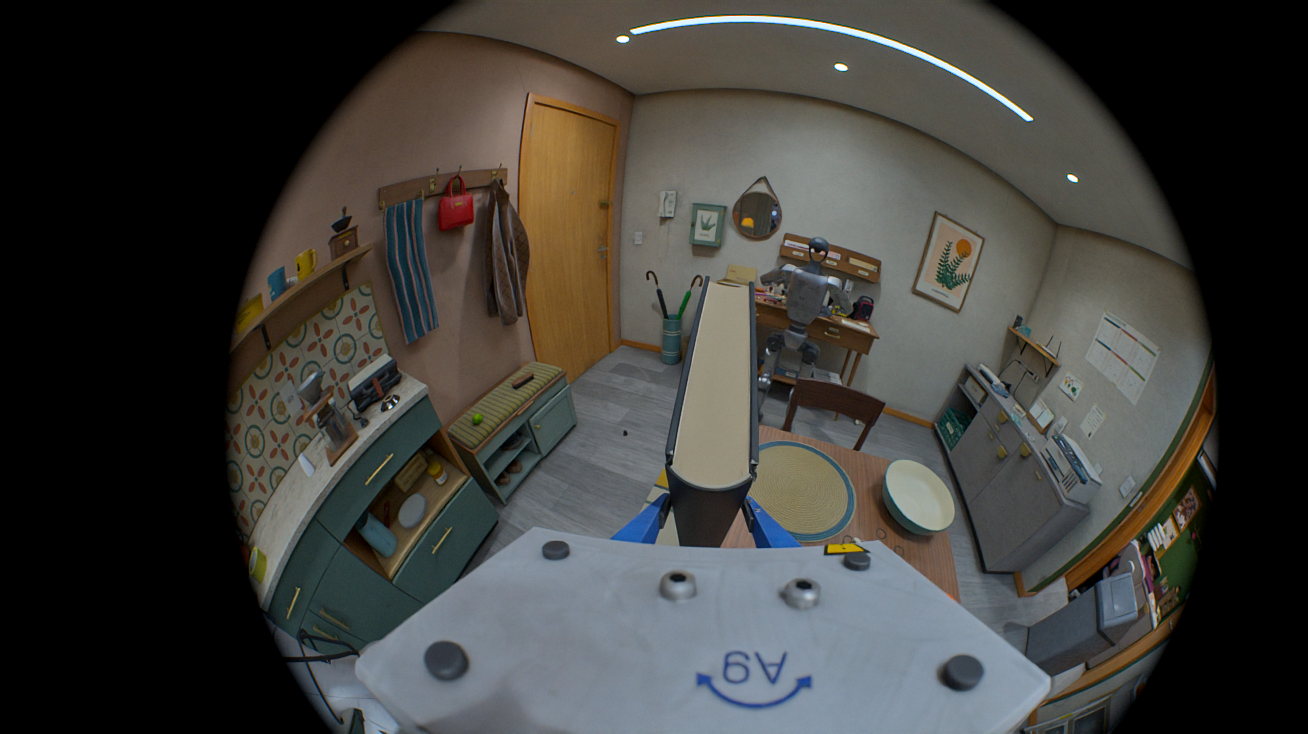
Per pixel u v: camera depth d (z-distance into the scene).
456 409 1.108
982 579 1.159
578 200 1.438
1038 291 1.253
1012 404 1.477
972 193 1.100
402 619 0.430
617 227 1.996
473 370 1.173
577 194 1.398
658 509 0.119
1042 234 0.947
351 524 0.306
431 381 0.907
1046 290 1.149
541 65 0.446
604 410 1.971
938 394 2.199
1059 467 0.816
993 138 0.528
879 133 1.105
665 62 0.751
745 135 1.385
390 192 0.293
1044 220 0.859
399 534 0.575
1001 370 1.816
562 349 1.928
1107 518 0.474
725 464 0.114
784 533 0.097
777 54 0.614
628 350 2.712
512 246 1.033
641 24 0.349
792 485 0.701
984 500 1.386
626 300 2.482
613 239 2.020
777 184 1.593
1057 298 1.032
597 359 2.454
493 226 0.852
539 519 1.240
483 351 1.209
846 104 1.024
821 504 0.665
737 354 0.153
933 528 0.596
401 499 0.681
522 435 1.405
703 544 0.191
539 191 1.099
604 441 1.741
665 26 0.389
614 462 1.625
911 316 1.898
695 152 1.538
